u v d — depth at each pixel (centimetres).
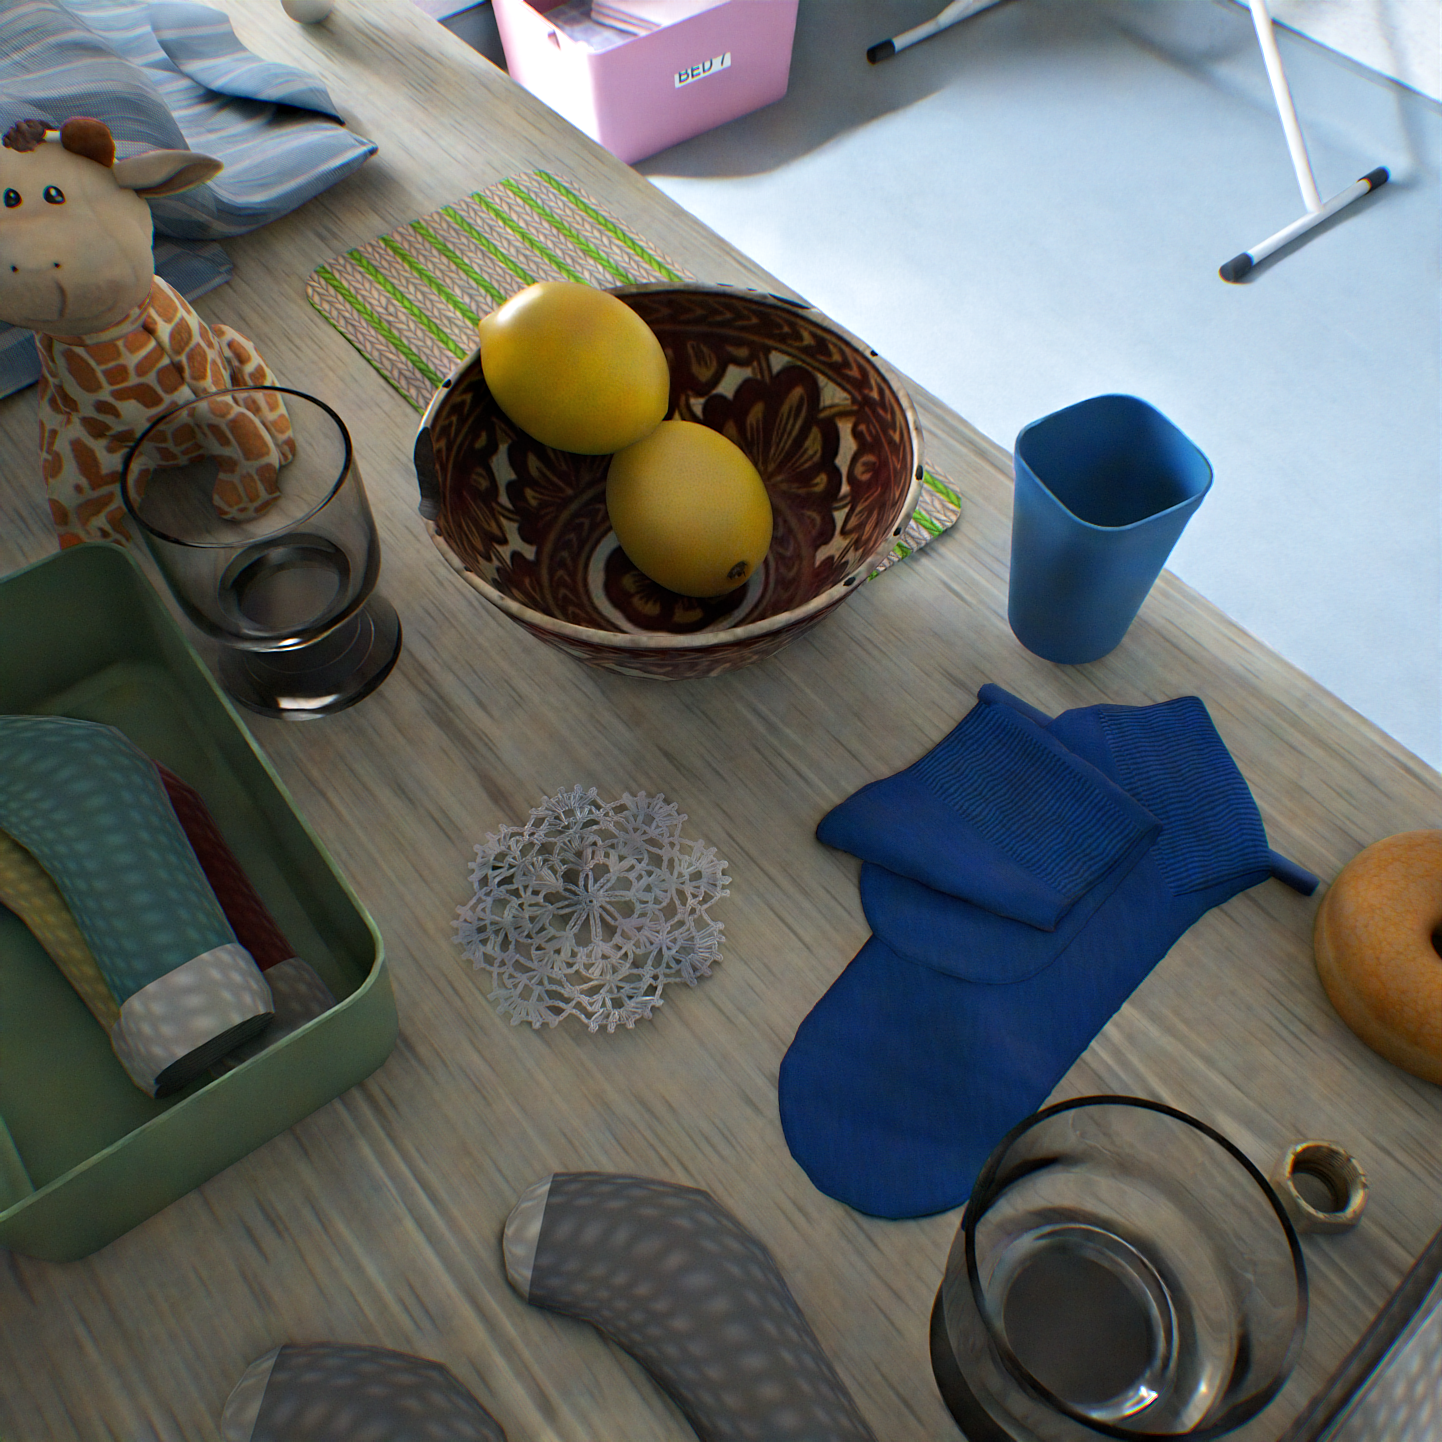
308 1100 47.9
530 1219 46.0
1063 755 55.7
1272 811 56.0
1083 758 56.4
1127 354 205.3
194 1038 46.6
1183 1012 51.2
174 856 50.6
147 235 55.8
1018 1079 48.7
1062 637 58.1
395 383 70.9
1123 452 57.0
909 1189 47.4
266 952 51.2
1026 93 244.3
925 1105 49.1
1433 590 178.8
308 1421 42.6
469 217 78.7
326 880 49.4
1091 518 59.8
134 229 53.8
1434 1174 47.7
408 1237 47.0
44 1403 44.3
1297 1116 48.9
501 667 60.7
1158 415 54.7
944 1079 49.3
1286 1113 49.0
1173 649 60.7
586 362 54.3
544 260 76.4
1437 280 213.6
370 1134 49.0
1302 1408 42.9
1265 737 58.0
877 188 229.4
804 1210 47.3
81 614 57.7
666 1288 44.6
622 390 54.9
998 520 65.2
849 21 258.6
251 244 77.9
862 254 219.7
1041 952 52.1
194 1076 48.5
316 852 48.3
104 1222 45.0
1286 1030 50.7
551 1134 48.9
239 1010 47.1
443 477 56.1
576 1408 44.0
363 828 56.2
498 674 60.5
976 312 211.3
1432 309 209.8
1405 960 47.8
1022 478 53.7
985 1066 48.9
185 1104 42.6
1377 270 215.3
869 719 58.8
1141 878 54.0
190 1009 47.2
